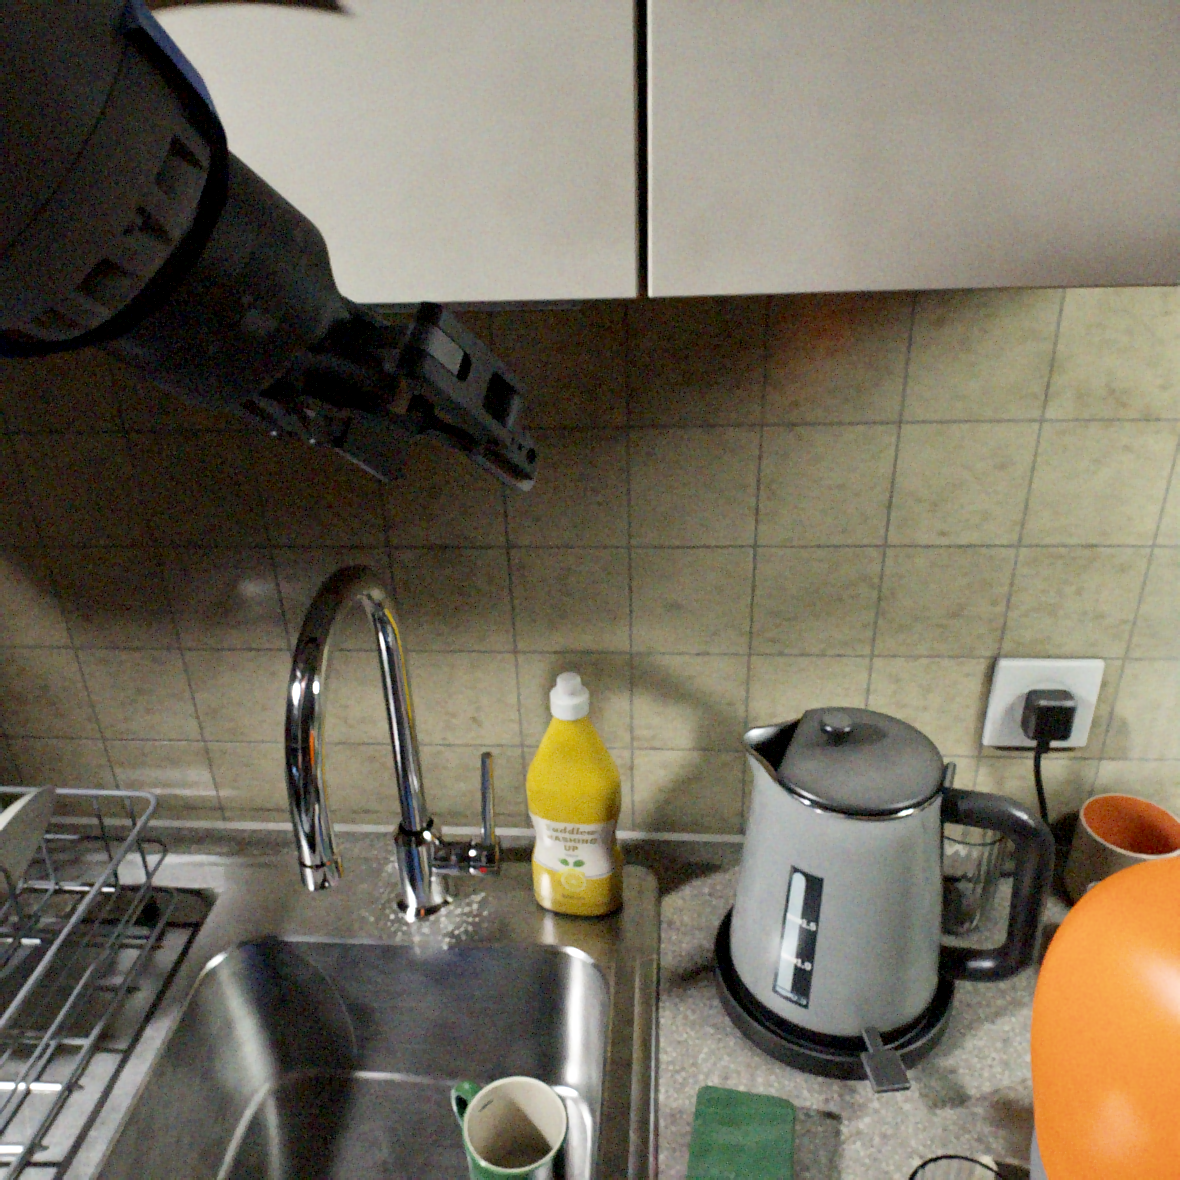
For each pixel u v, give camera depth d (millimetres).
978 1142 654
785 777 657
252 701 899
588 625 832
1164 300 675
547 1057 863
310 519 808
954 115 371
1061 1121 358
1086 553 764
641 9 381
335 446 428
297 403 378
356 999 856
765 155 383
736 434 744
